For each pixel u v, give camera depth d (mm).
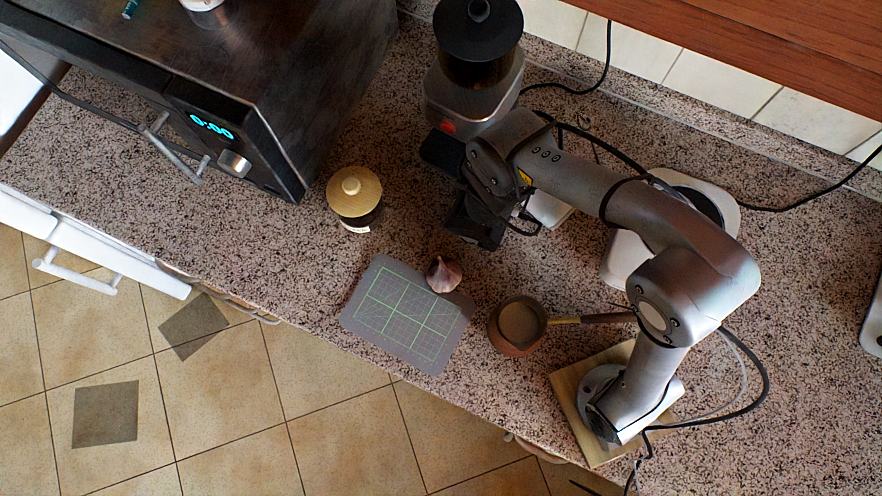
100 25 708
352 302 882
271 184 854
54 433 1693
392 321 873
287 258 906
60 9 715
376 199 837
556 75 999
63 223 1191
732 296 398
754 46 378
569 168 469
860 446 821
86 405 1715
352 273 899
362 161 954
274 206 932
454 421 1695
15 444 1685
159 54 695
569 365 843
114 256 1373
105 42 704
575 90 990
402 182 942
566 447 823
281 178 819
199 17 681
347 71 872
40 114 983
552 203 900
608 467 815
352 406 1710
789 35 357
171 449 1678
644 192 420
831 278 891
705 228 404
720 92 890
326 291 891
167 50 697
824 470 812
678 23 389
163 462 1668
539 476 1650
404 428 1691
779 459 816
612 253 845
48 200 937
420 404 1710
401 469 1658
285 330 1776
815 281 890
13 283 1825
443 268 852
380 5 883
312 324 876
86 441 1686
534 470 1655
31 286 1822
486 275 896
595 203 440
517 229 681
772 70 389
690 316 389
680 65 876
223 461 1668
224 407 1711
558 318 793
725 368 853
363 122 975
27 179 948
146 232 920
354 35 842
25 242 1864
